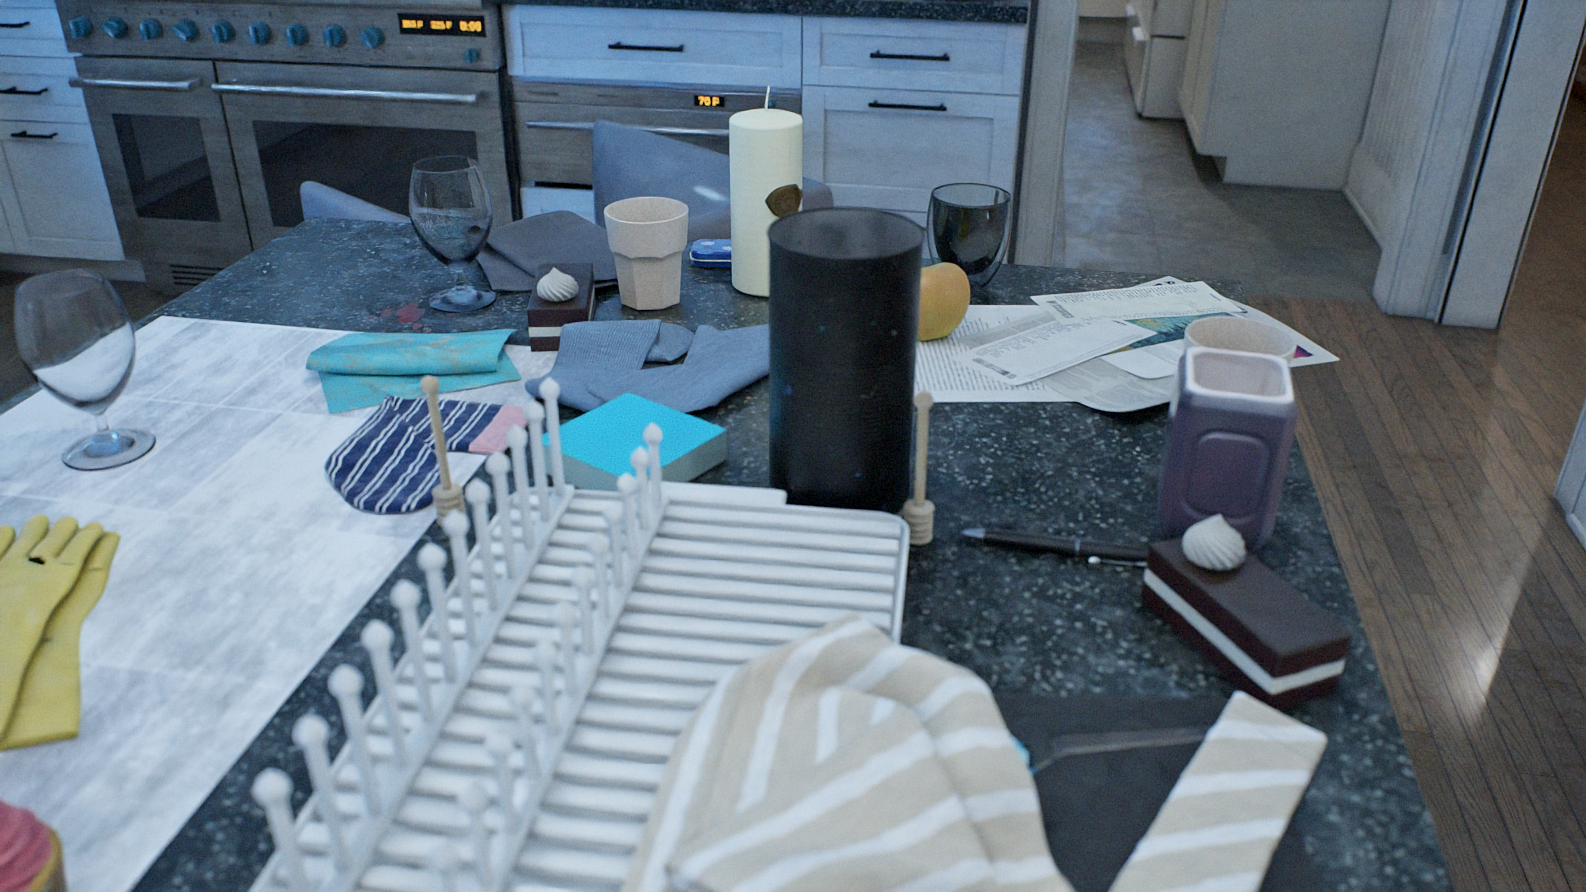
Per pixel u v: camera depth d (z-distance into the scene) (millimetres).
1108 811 615
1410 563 2453
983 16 2808
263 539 833
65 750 651
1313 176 4670
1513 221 3360
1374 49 4421
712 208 2285
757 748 607
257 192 3353
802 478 830
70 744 655
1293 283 3807
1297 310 3614
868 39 2925
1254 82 4550
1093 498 890
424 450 924
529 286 1242
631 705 678
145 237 3488
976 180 3038
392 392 1027
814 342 778
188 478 904
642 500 765
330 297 1219
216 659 720
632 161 2474
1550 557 2474
